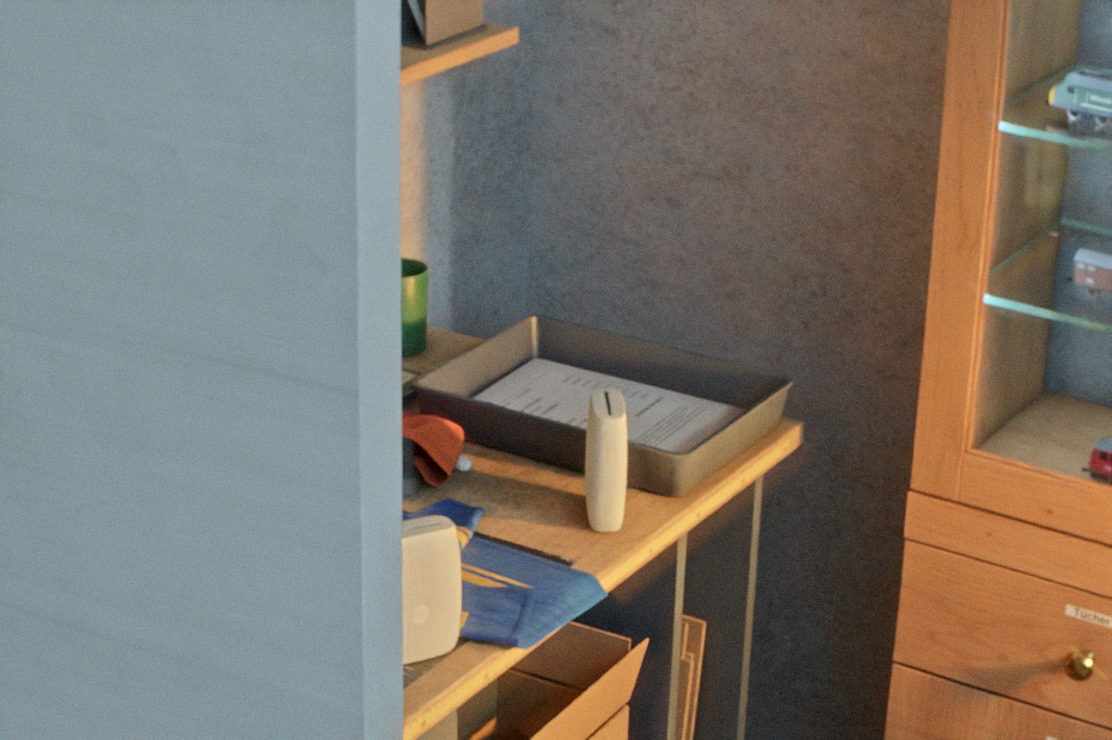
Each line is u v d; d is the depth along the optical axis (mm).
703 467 2420
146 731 1416
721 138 2874
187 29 1167
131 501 1337
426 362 2711
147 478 1322
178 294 1250
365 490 1248
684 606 2745
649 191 2967
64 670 1431
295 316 1216
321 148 1159
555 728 2405
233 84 1168
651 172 2952
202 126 1191
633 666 2540
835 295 2886
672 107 2892
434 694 2060
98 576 1378
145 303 1265
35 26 1217
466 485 2425
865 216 2813
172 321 1261
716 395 2600
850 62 2730
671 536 2369
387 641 1314
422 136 2811
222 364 1256
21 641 1440
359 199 1163
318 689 1326
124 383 1299
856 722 3153
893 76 2707
